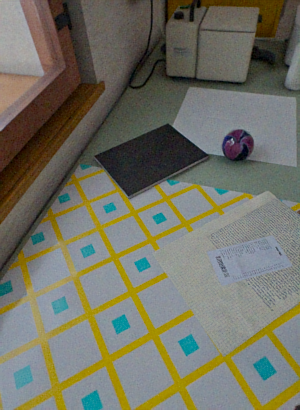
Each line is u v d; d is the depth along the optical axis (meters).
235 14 0.850
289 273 0.500
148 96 0.901
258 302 0.471
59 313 0.478
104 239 0.567
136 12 0.937
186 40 0.855
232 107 0.837
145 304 0.480
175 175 0.671
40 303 0.491
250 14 0.843
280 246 0.534
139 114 0.840
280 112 0.808
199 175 0.667
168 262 0.527
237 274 0.503
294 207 0.592
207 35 0.829
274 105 0.831
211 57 0.871
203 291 0.488
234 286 0.490
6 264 0.545
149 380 0.410
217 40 0.832
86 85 0.781
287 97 0.854
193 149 0.711
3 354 0.443
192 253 0.536
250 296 0.477
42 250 0.559
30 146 0.623
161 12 1.175
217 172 0.670
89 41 0.704
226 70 0.887
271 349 0.426
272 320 0.452
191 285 0.496
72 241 0.568
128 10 0.877
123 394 0.401
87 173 0.691
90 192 0.650
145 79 0.971
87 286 0.506
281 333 0.440
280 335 0.438
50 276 0.522
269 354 0.422
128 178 0.658
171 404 0.390
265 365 0.414
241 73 0.882
